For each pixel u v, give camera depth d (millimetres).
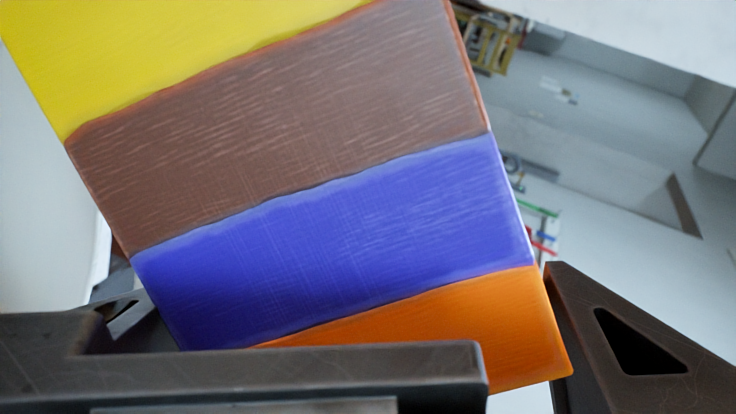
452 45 88
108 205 104
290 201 100
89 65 95
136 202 103
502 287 102
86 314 87
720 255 3132
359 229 100
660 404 99
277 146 96
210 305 109
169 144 98
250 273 106
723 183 4373
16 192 181
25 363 79
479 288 102
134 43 93
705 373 104
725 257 3126
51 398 75
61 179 173
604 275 2572
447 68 89
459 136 93
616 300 120
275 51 91
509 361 107
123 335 95
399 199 98
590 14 1419
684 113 6382
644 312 117
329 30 89
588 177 4513
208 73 93
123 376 77
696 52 1380
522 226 98
